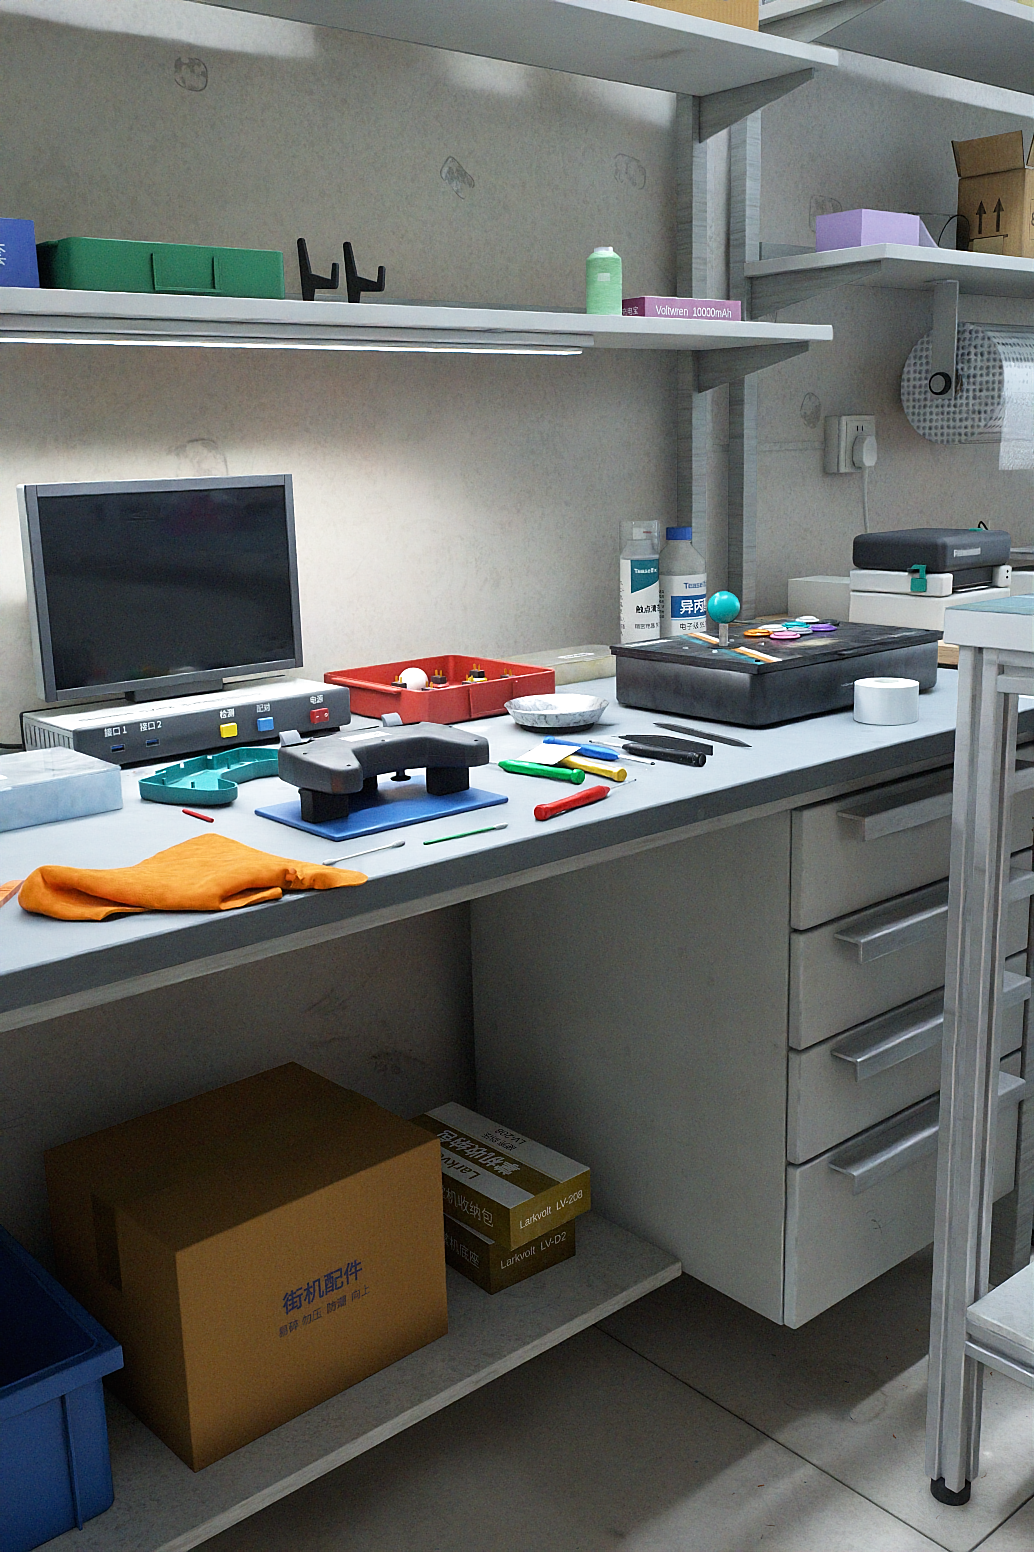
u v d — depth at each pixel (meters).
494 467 1.830
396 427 1.724
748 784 1.238
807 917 1.394
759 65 1.742
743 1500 1.487
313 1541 1.447
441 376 1.755
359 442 1.693
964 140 2.361
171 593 1.429
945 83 2.306
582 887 1.627
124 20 1.439
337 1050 1.809
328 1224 1.352
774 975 1.428
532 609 1.908
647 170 1.921
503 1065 1.797
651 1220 1.631
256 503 1.475
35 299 1.172
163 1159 1.403
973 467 2.521
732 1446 1.567
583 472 1.929
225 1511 1.244
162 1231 1.274
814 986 1.419
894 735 1.405
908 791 1.468
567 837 1.107
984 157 2.135
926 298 2.359
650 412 1.993
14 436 1.431
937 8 1.879
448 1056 1.932
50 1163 1.417
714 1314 1.803
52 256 1.235
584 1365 1.711
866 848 1.440
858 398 2.284
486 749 1.170
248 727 1.420
